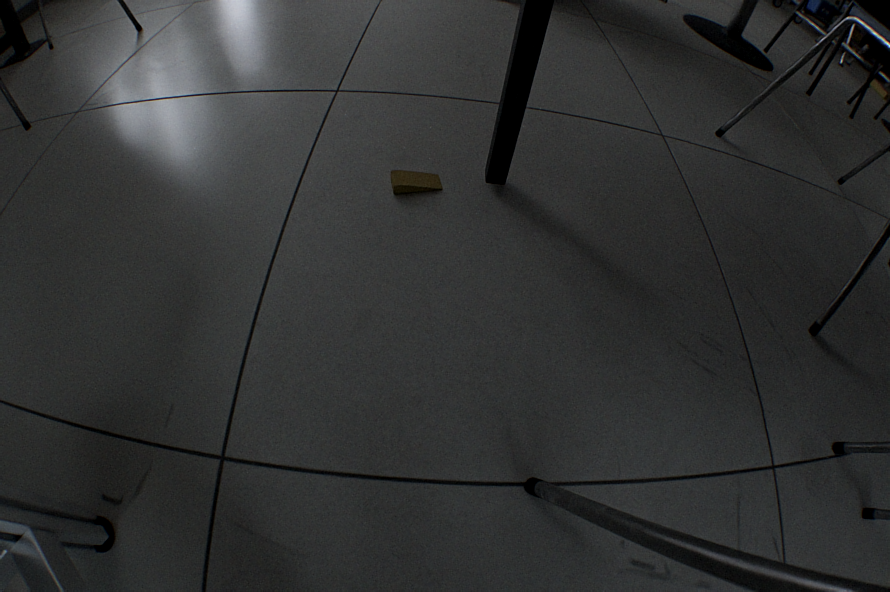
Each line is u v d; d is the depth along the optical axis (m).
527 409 0.435
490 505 0.382
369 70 0.751
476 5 1.009
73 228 0.498
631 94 0.820
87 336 0.417
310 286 0.485
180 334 0.436
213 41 0.816
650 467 0.411
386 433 0.408
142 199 0.536
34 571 0.176
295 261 0.501
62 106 0.677
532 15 0.368
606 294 0.522
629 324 0.502
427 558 0.351
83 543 0.261
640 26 1.121
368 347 0.453
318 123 0.648
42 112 0.668
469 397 0.436
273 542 0.341
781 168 0.779
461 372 0.449
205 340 0.436
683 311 0.522
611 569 0.354
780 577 0.109
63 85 0.732
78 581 0.202
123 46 0.831
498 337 0.475
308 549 0.343
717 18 1.488
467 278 0.512
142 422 0.379
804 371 0.494
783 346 0.512
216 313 0.455
